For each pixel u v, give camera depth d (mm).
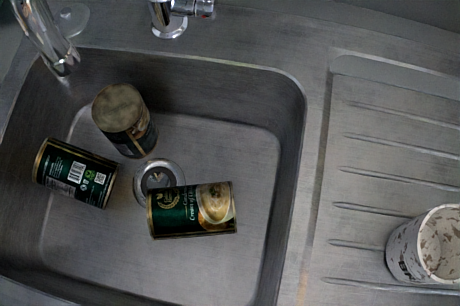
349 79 501
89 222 616
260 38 517
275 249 496
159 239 560
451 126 474
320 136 469
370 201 448
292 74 498
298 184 451
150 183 631
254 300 567
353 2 531
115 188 633
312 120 476
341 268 424
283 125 603
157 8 463
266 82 532
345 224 440
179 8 467
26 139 544
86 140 663
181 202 542
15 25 550
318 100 485
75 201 628
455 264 366
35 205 588
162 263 592
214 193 549
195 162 644
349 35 517
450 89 490
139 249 600
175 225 540
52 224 615
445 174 454
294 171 475
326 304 411
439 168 457
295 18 525
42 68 548
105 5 548
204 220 540
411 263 350
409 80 495
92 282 582
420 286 411
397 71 499
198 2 461
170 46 517
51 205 626
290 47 511
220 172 637
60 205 626
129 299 541
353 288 415
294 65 502
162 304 566
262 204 619
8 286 417
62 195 632
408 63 501
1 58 530
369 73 499
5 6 568
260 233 604
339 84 499
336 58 507
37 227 599
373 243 431
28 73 521
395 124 478
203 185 566
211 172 638
